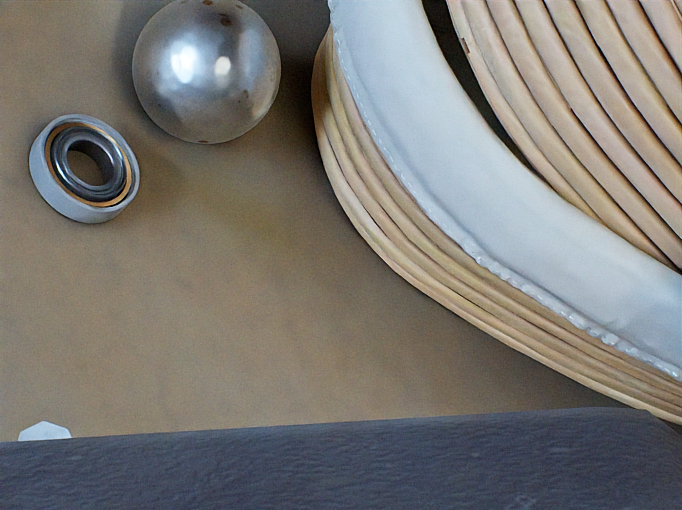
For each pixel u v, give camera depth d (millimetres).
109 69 597
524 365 637
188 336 566
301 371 584
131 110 594
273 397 573
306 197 618
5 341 531
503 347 635
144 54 575
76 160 573
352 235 621
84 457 68
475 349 628
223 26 570
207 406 558
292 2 655
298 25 652
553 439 67
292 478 66
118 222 571
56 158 558
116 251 566
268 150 618
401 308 618
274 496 64
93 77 592
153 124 596
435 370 614
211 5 574
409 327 616
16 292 540
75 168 572
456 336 626
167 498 65
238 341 576
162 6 621
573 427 68
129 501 65
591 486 63
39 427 74
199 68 566
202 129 576
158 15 579
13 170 559
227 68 567
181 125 576
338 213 622
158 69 570
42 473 67
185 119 573
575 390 644
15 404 524
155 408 548
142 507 64
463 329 629
